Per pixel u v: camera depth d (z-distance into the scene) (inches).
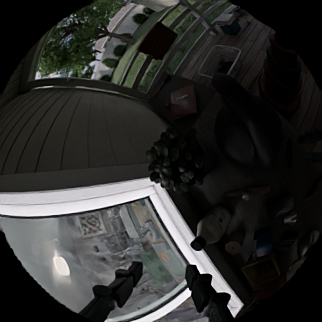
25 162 5.90
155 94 44.10
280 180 7.42
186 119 33.87
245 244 9.98
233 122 6.82
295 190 5.23
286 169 6.71
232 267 9.64
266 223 8.16
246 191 10.43
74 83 26.90
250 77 25.43
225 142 8.24
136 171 16.96
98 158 14.88
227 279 7.33
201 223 10.48
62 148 11.74
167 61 41.10
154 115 45.01
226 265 9.80
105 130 20.39
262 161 3.65
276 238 5.89
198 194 17.72
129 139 22.69
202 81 45.31
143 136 26.59
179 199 17.10
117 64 238.42
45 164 8.54
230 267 9.65
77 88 31.34
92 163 13.73
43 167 8.11
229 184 13.48
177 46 33.84
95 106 26.21
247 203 11.12
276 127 4.51
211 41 31.16
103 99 33.29
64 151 11.89
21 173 4.77
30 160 6.73
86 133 16.79
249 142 6.12
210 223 10.00
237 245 8.81
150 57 35.95
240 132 6.47
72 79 24.61
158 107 44.34
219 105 13.52
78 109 20.90
